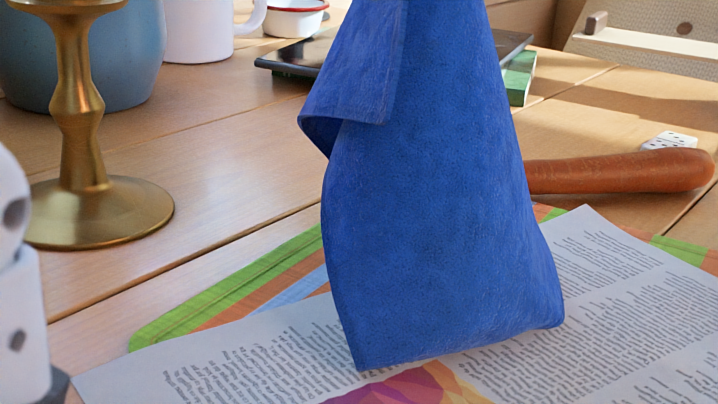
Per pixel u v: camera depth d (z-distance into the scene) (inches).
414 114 11.23
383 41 10.98
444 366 12.01
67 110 15.14
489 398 11.37
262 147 20.57
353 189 11.78
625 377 12.00
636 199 18.84
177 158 19.54
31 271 5.50
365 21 11.52
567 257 15.53
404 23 10.60
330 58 12.36
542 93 26.79
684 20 54.98
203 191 17.81
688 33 54.53
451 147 11.32
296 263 14.74
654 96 27.27
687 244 16.43
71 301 13.36
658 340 12.98
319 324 12.86
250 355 11.99
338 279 11.92
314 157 20.13
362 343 11.51
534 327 12.73
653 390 11.73
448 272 11.50
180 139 20.77
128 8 21.11
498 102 11.80
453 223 11.45
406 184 11.38
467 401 11.27
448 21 11.06
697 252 16.11
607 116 24.82
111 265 14.54
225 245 15.55
